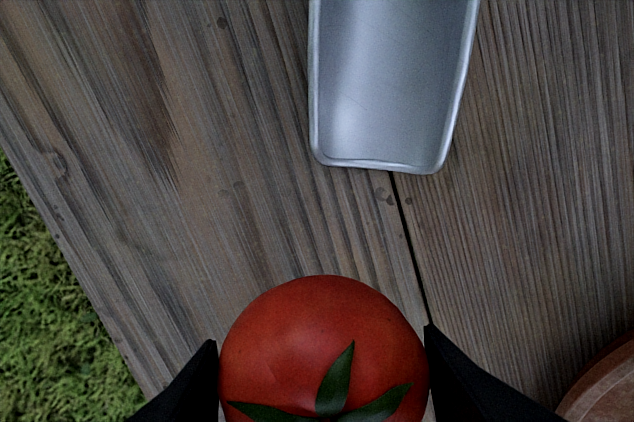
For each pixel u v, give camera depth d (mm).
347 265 223
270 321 137
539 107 189
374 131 195
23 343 1238
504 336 232
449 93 169
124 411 1276
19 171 216
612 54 179
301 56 188
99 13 187
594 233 208
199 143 205
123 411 1282
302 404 133
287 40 186
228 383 139
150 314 243
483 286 222
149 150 208
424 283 225
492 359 238
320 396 129
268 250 223
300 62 189
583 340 230
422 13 175
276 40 186
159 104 199
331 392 128
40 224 1100
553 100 187
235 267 228
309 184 209
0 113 206
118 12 186
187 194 215
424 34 177
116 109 201
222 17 184
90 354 1246
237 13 183
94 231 226
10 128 208
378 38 181
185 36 188
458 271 220
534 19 176
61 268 1131
